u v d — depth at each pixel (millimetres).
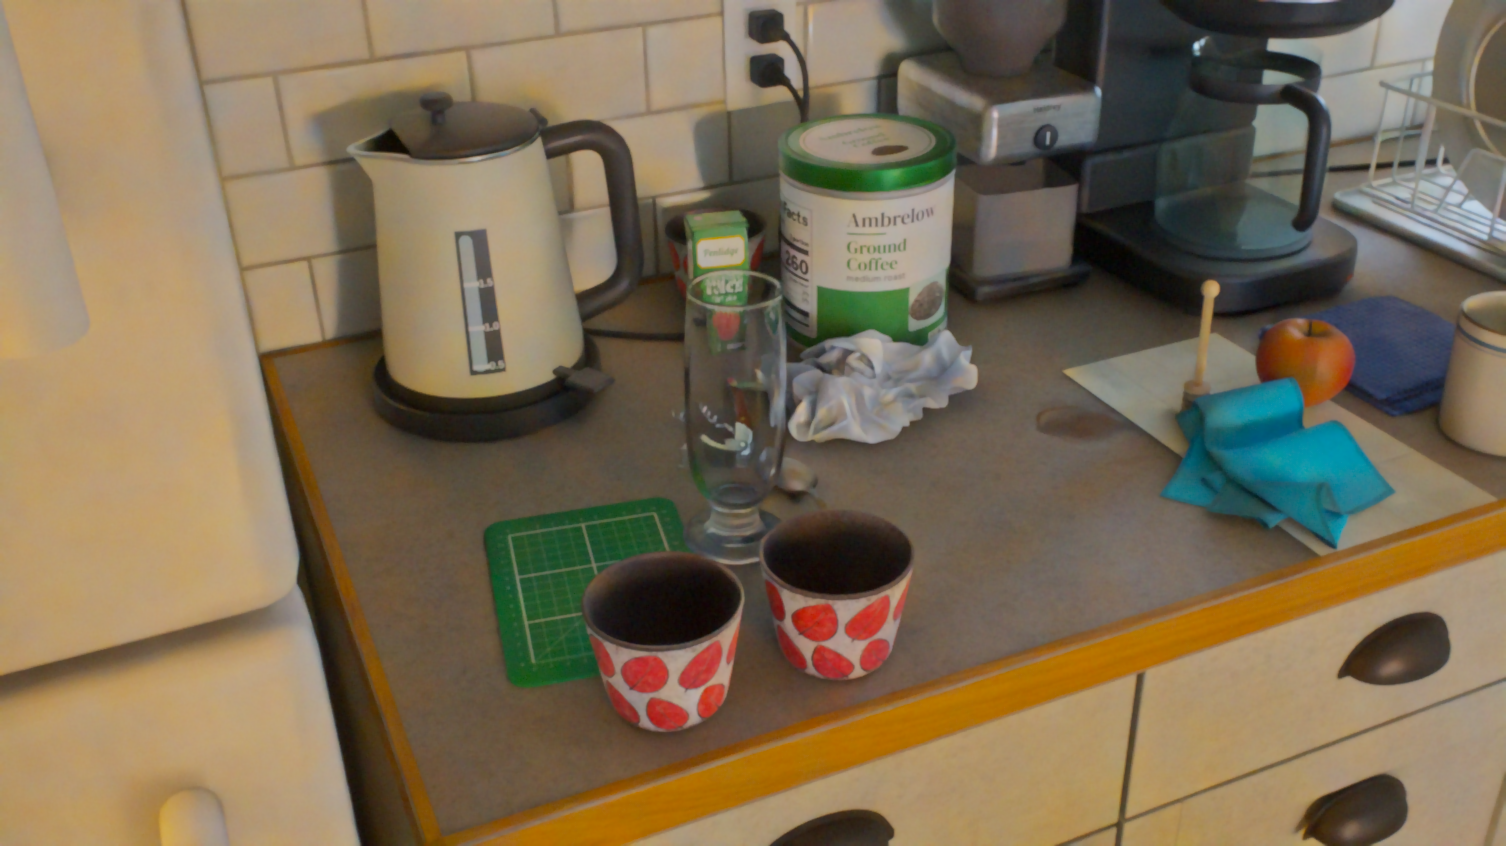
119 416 371
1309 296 1272
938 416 1121
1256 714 1032
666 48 1268
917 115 1310
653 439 1100
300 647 428
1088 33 1285
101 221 349
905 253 1161
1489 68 1315
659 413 1135
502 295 1071
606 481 1049
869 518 874
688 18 1266
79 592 388
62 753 407
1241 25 1146
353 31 1155
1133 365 1184
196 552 397
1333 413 1108
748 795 814
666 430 1112
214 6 1106
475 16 1189
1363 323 1217
